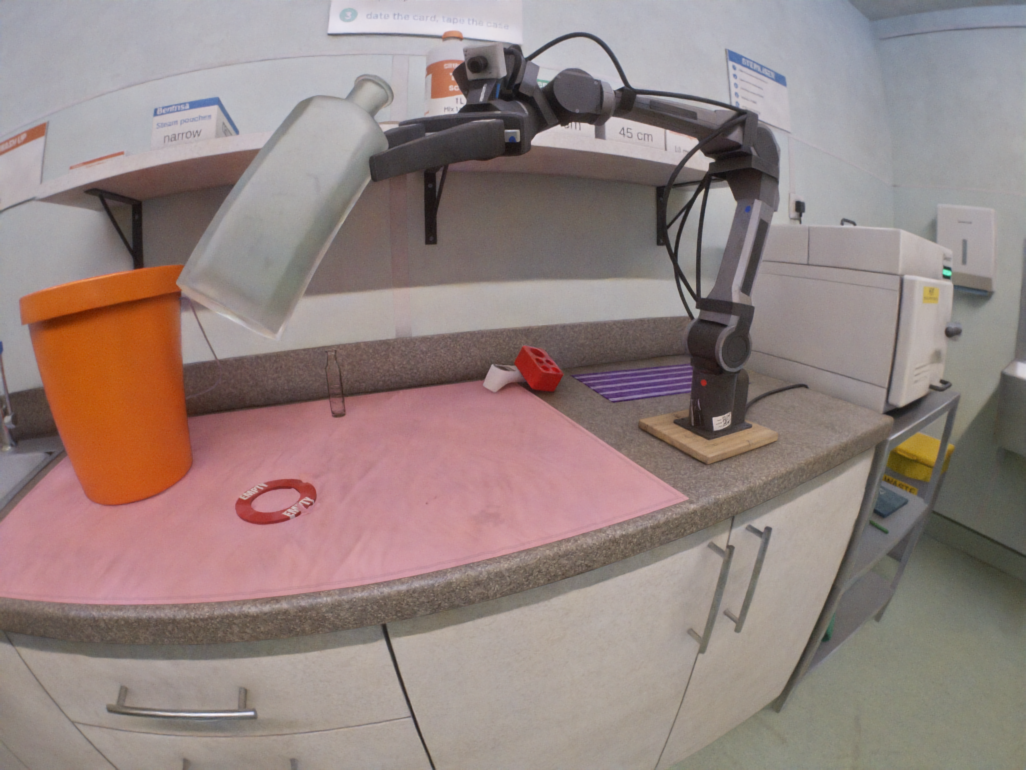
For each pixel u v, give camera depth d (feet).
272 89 2.159
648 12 3.003
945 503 4.823
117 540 1.064
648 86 3.177
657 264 3.607
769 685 2.675
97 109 1.602
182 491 1.461
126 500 1.275
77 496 1.253
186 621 0.858
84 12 1.204
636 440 2.054
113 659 0.818
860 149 4.585
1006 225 3.483
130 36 1.530
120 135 1.763
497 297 3.133
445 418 2.360
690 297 3.830
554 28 2.764
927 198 4.626
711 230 3.764
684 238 3.661
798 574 2.215
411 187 2.711
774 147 1.672
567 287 3.330
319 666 1.138
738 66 3.456
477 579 1.188
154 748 0.903
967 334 4.412
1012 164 3.103
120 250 1.982
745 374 2.002
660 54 3.150
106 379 1.147
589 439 2.074
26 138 1.308
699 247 2.014
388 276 2.798
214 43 1.873
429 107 2.153
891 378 2.428
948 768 1.576
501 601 1.345
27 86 1.158
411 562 1.204
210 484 1.546
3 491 1.377
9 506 1.000
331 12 2.118
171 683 0.925
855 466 2.192
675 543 1.614
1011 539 3.607
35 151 1.395
